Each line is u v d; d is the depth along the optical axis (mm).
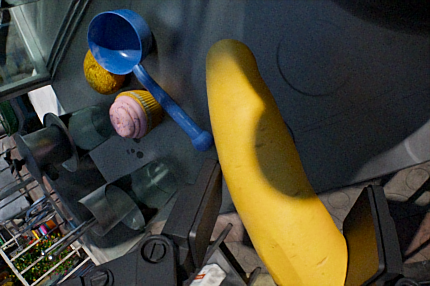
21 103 1493
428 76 142
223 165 97
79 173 2144
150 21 256
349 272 83
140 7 255
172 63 266
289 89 211
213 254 1521
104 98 363
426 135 159
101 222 353
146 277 66
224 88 84
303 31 182
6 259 1478
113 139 398
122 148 394
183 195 98
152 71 287
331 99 194
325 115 203
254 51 212
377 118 178
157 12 246
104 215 360
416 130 163
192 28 234
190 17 230
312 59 189
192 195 88
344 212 1136
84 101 400
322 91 196
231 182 96
